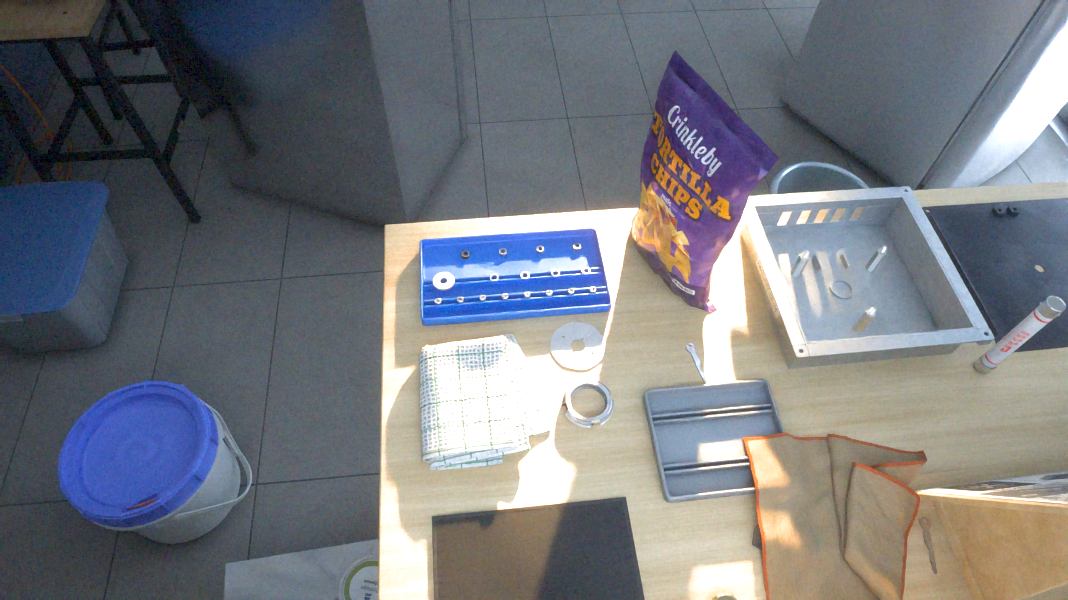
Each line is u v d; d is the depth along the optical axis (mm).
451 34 1911
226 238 2017
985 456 765
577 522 711
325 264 1970
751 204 896
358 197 1962
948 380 820
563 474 743
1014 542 620
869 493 721
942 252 857
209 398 1721
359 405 1721
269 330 1839
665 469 745
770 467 738
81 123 2289
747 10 2756
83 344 1767
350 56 1537
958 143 1924
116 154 1831
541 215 955
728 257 921
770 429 775
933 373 826
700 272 817
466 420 754
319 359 1793
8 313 1546
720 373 819
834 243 936
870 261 901
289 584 1240
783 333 830
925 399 805
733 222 723
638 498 730
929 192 1001
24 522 1530
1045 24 1596
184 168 2177
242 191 2125
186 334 1826
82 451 1384
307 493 1589
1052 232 960
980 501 601
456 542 696
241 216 2067
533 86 2446
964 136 1900
